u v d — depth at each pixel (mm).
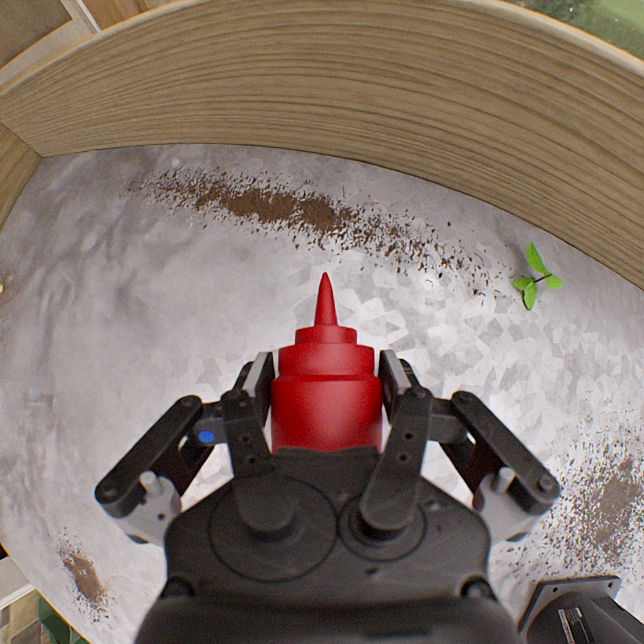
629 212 103
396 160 185
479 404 90
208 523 53
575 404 141
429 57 94
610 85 56
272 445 122
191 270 194
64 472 168
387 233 183
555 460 134
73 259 218
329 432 107
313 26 95
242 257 191
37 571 141
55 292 212
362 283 178
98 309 198
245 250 192
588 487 122
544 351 153
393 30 86
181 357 180
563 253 167
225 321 182
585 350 148
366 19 84
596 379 141
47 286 217
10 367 202
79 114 190
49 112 184
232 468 65
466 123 126
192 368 177
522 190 151
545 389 148
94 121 203
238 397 103
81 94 159
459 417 89
